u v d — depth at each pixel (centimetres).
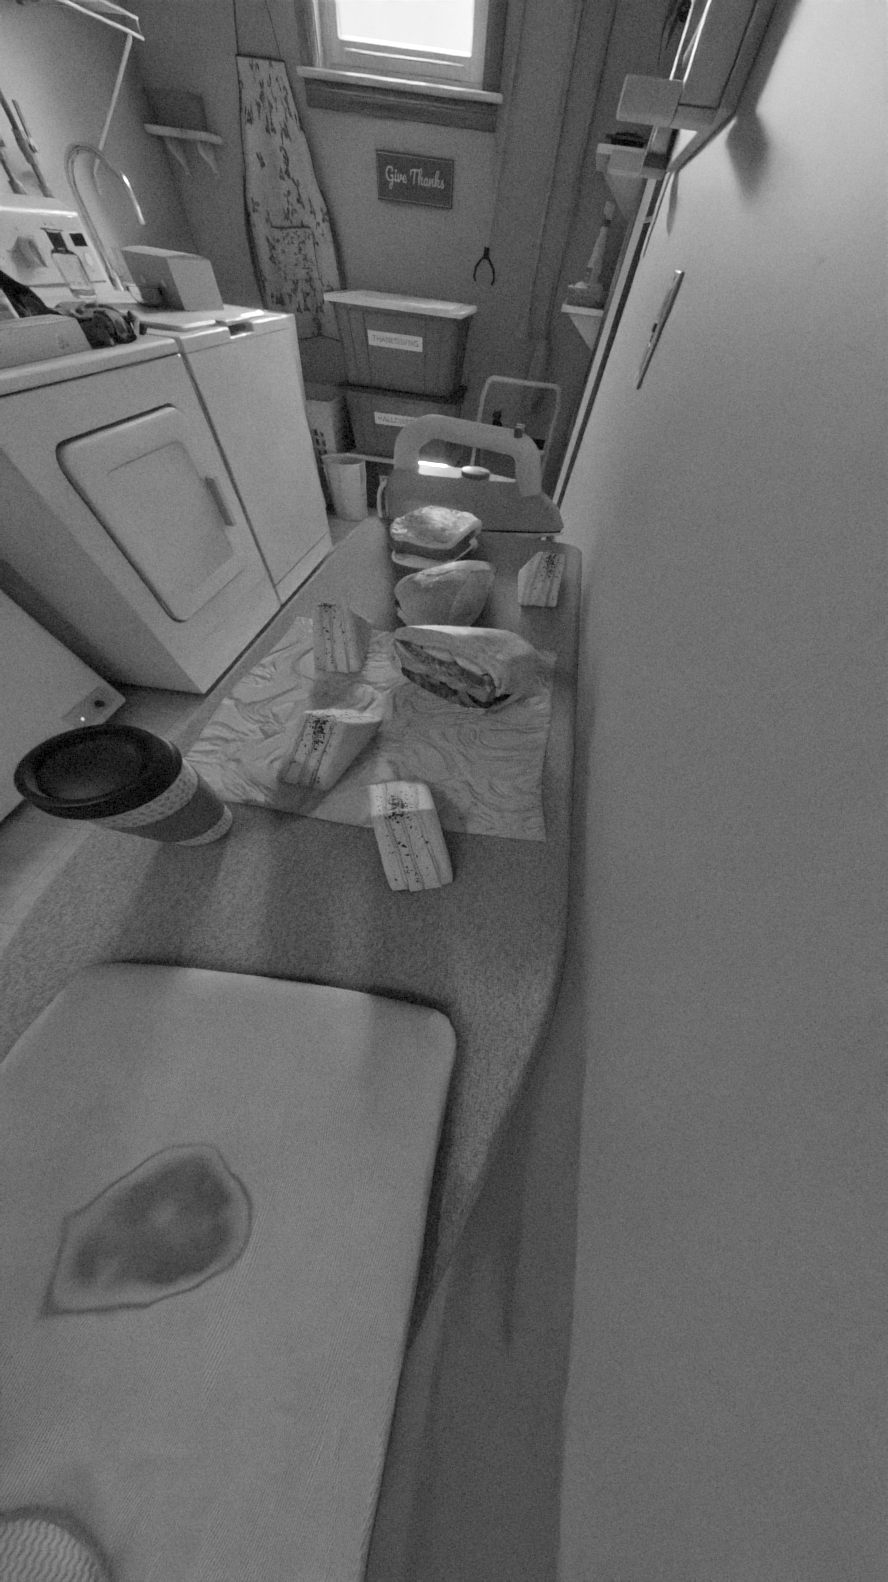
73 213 118.8
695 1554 10.6
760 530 19.1
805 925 11.9
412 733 35.0
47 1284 15.4
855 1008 10.0
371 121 151.0
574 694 40.2
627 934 22.1
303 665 39.0
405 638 36.3
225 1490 13.2
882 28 19.4
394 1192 17.2
